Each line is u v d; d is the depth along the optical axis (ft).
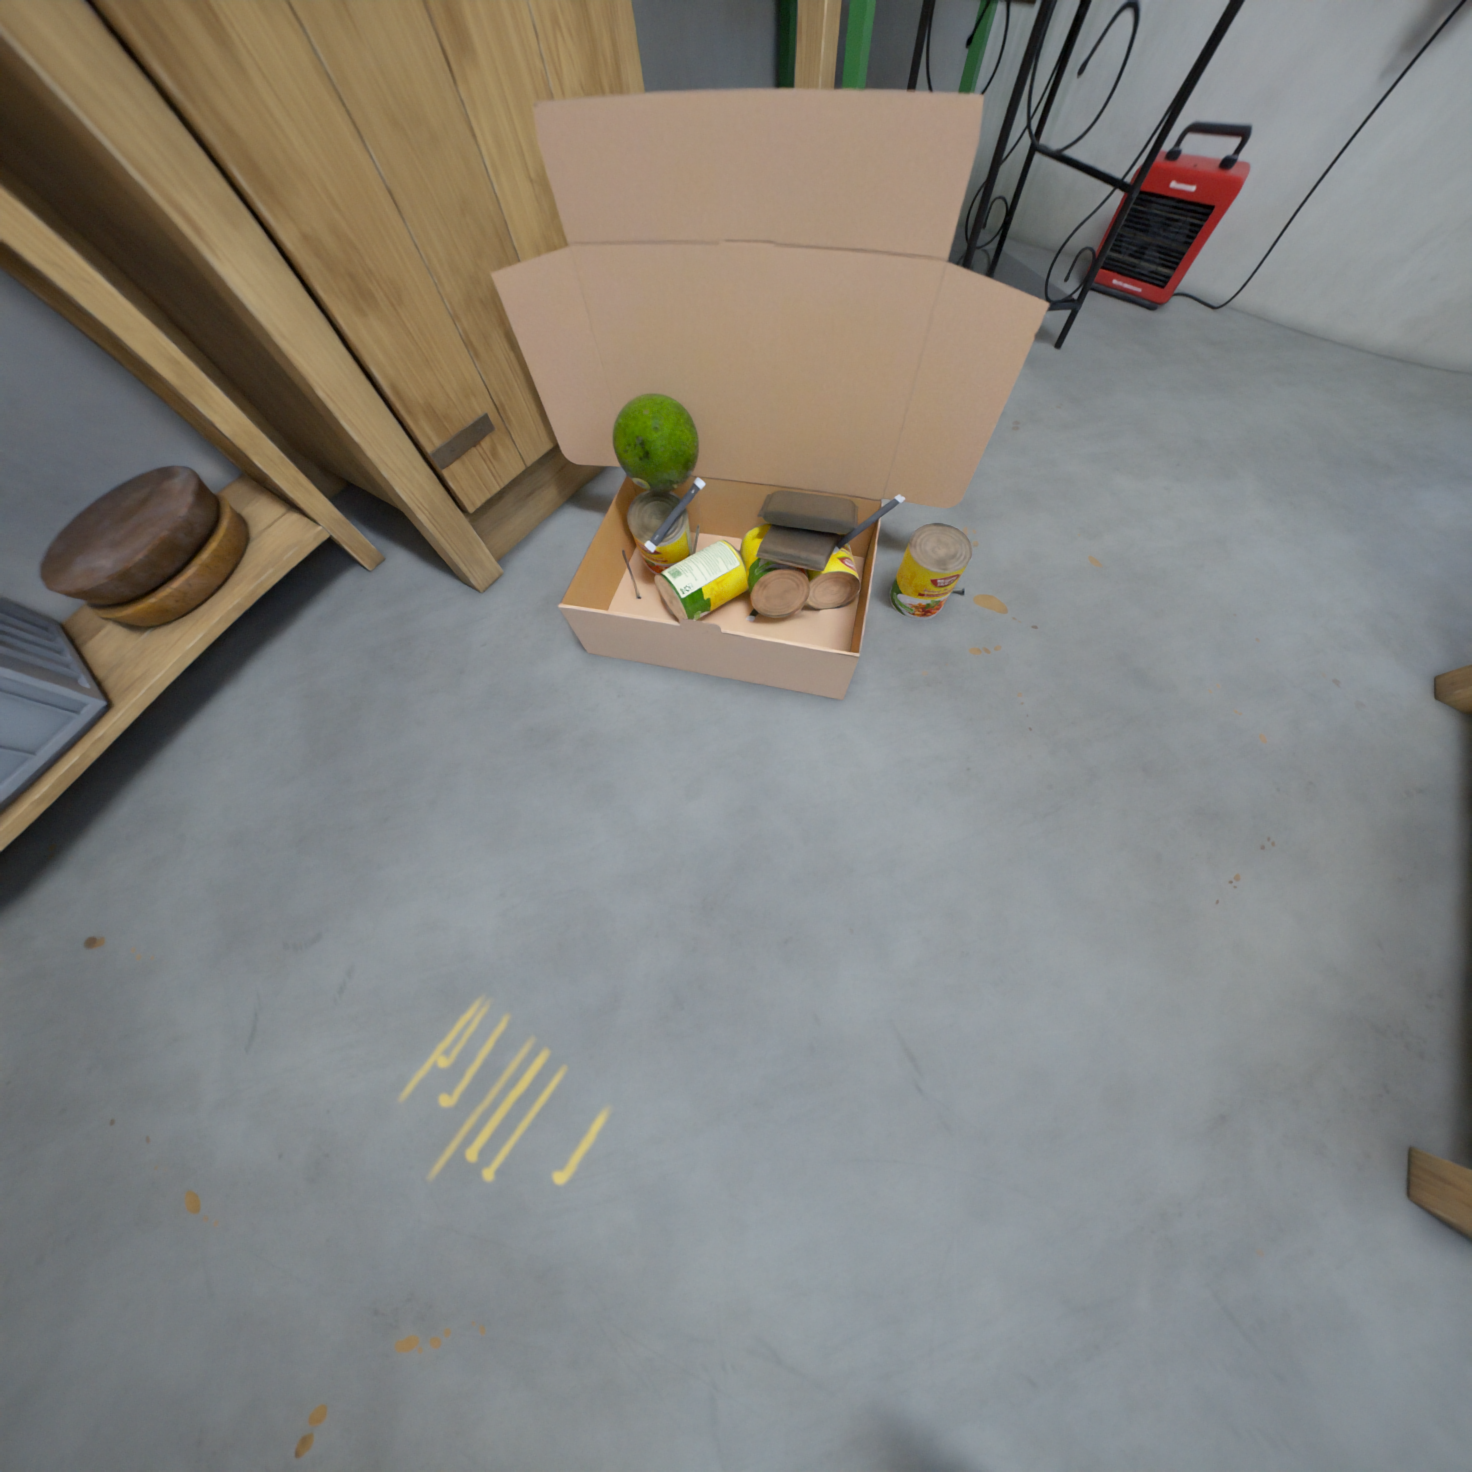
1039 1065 1.301
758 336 1.300
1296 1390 0.966
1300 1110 1.188
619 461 1.551
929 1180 1.208
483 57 0.959
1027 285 2.539
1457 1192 1.029
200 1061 1.377
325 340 1.102
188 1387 1.057
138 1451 1.021
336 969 1.489
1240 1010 1.310
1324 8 2.156
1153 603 1.915
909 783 1.654
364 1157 1.271
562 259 1.184
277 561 1.820
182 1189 1.231
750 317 1.254
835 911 1.503
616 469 2.372
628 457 1.497
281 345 1.031
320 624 2.082
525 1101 1.328
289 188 0.850
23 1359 1.099
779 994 1.418
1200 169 2.341
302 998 1.454
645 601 2.010
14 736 1.365
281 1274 1.147
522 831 1.650
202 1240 1.179
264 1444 1.011
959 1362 1.032
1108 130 2.705
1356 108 2.260
